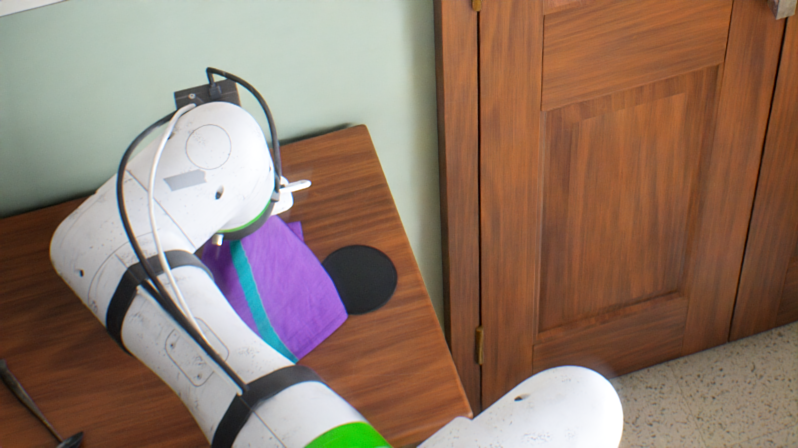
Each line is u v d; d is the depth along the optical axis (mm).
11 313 2364
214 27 2355
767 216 3061
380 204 2484
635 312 3146
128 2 2271
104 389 2302
